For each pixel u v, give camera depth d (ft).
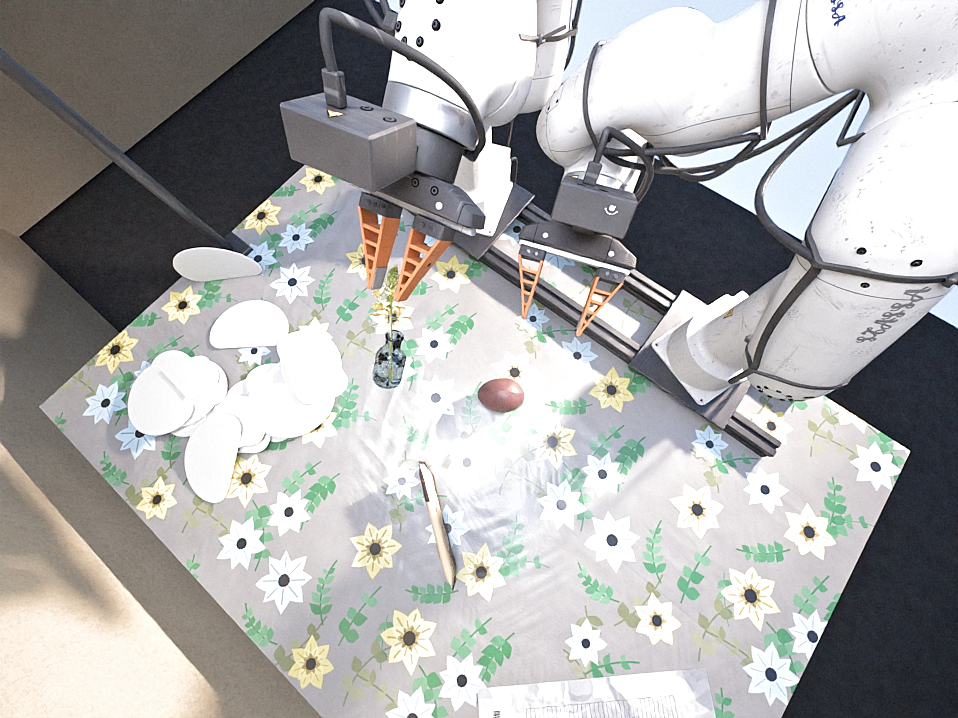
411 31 0.845
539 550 1.989
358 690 1.836
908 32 0.677
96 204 5.877
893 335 0.857
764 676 1.817
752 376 1.278
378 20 1.095
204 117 6.314
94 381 2.298
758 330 1.119
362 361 2.296
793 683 1.807
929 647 4.059
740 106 0.910
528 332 2.325
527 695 1.815
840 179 0.786
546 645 1.871
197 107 6.377
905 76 0.735
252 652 2.319
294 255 2.509
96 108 5.533
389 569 1.979
